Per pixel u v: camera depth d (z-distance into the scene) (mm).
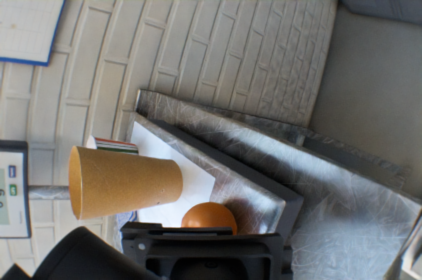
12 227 377
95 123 561
